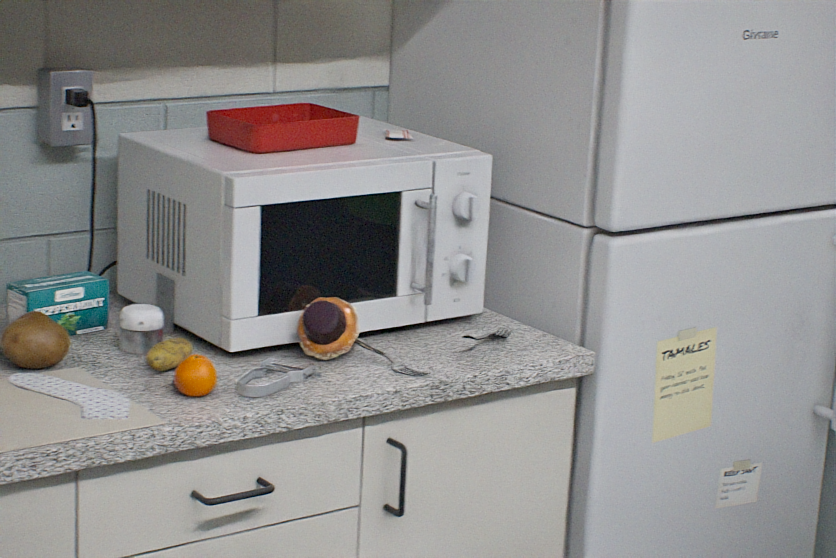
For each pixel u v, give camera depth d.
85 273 2.686
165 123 2.877
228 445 2.362
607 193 2.685
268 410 2.364
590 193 2.725
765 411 2.991
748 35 2.754
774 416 3.008
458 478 2.618
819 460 3.108
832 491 3.159
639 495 2.857
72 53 2.752
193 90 2.893
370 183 2.626
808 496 3.114
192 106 2.899
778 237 2.906
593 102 2.689
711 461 2.940
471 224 2.758
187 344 2.533
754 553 3.063
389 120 3.124
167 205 2.654
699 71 2.711
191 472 2.337
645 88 2.653
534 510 2.725
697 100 2.723
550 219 2.802
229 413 2.343
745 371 2.937
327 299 2.586
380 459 2.521
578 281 2.762
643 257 2.734
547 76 2.767
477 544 2.672
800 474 3.086
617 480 2.818
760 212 2.871
